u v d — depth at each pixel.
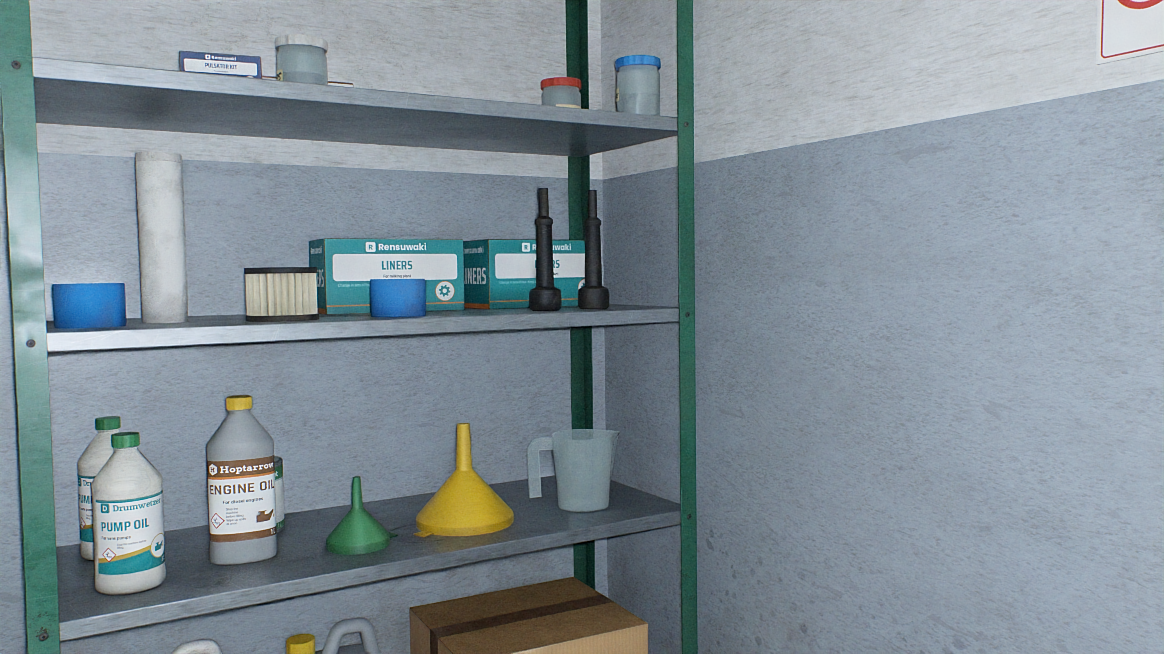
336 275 1.583
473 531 1.546
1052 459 1.158
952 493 1.286
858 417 1.427
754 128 1.604
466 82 1.863
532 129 1.603
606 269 2.037
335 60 1.728
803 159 1.506
